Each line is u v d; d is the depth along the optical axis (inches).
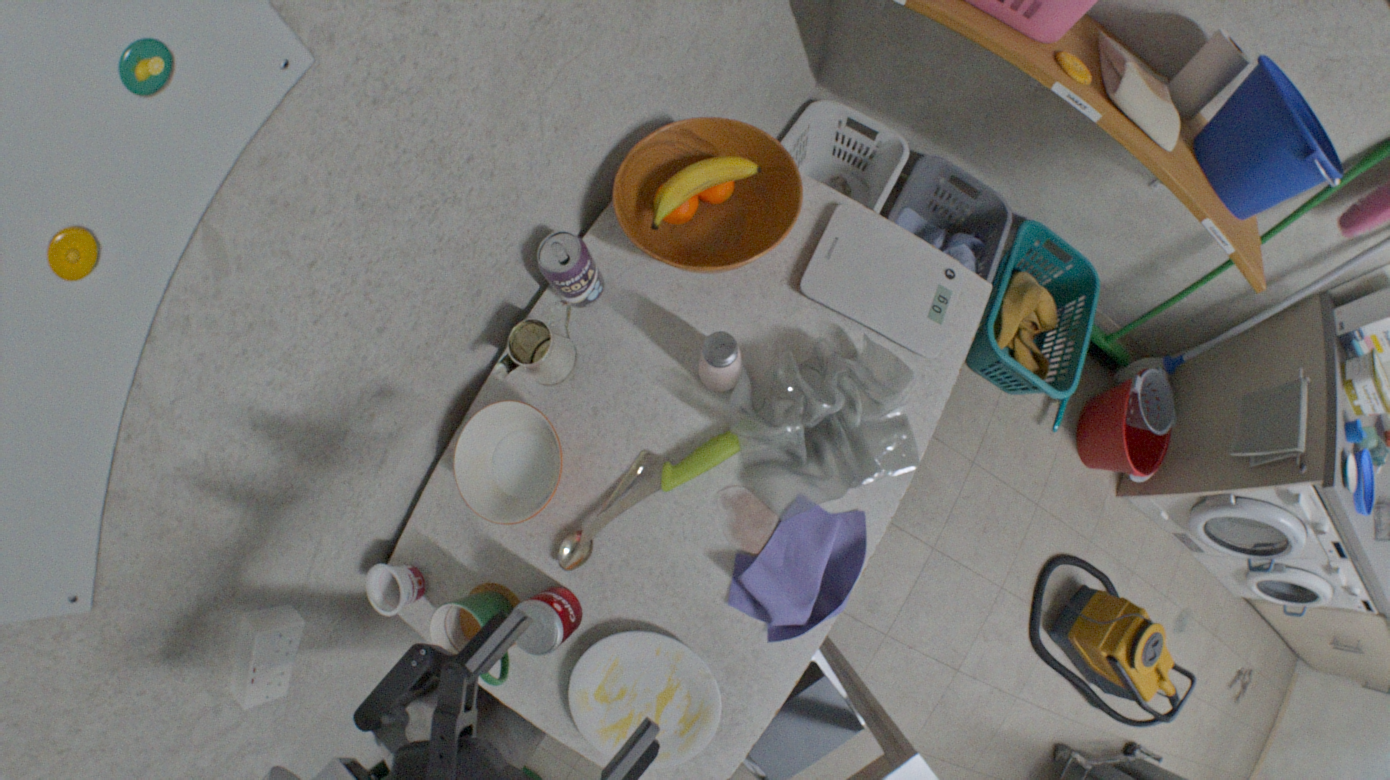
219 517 10.12
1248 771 36.13
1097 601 42.42
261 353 10.40
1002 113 39.61
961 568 49.60
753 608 21.24
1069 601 46.68
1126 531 49.85
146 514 6.61
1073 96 20.69
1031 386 46.76
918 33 36.89
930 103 44.51
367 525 19.77
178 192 5.11
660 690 20.36
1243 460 29.53
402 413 19.22
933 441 52.51
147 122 3.37
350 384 15.20
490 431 21.72
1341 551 17.80
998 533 50.31
